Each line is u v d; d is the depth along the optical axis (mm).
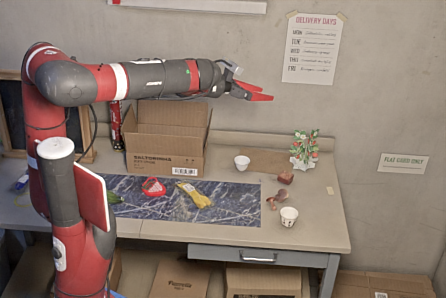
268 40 2102
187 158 2118
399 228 2616
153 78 1296
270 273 2397
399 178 2444
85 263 1377
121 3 2002
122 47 2158
